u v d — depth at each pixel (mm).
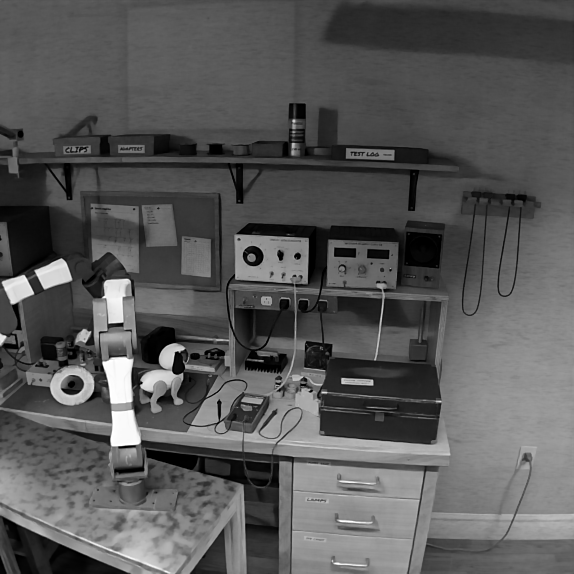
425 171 1943
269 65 1897
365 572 1733
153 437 1628
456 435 2245
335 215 2033
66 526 1148
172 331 2111
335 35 1838
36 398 1755
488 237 1985
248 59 1899
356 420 1578
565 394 2131
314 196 2021
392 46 1826
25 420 1554
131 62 1948
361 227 1950
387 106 1892
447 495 2342
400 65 1843
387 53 1836
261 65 1901
